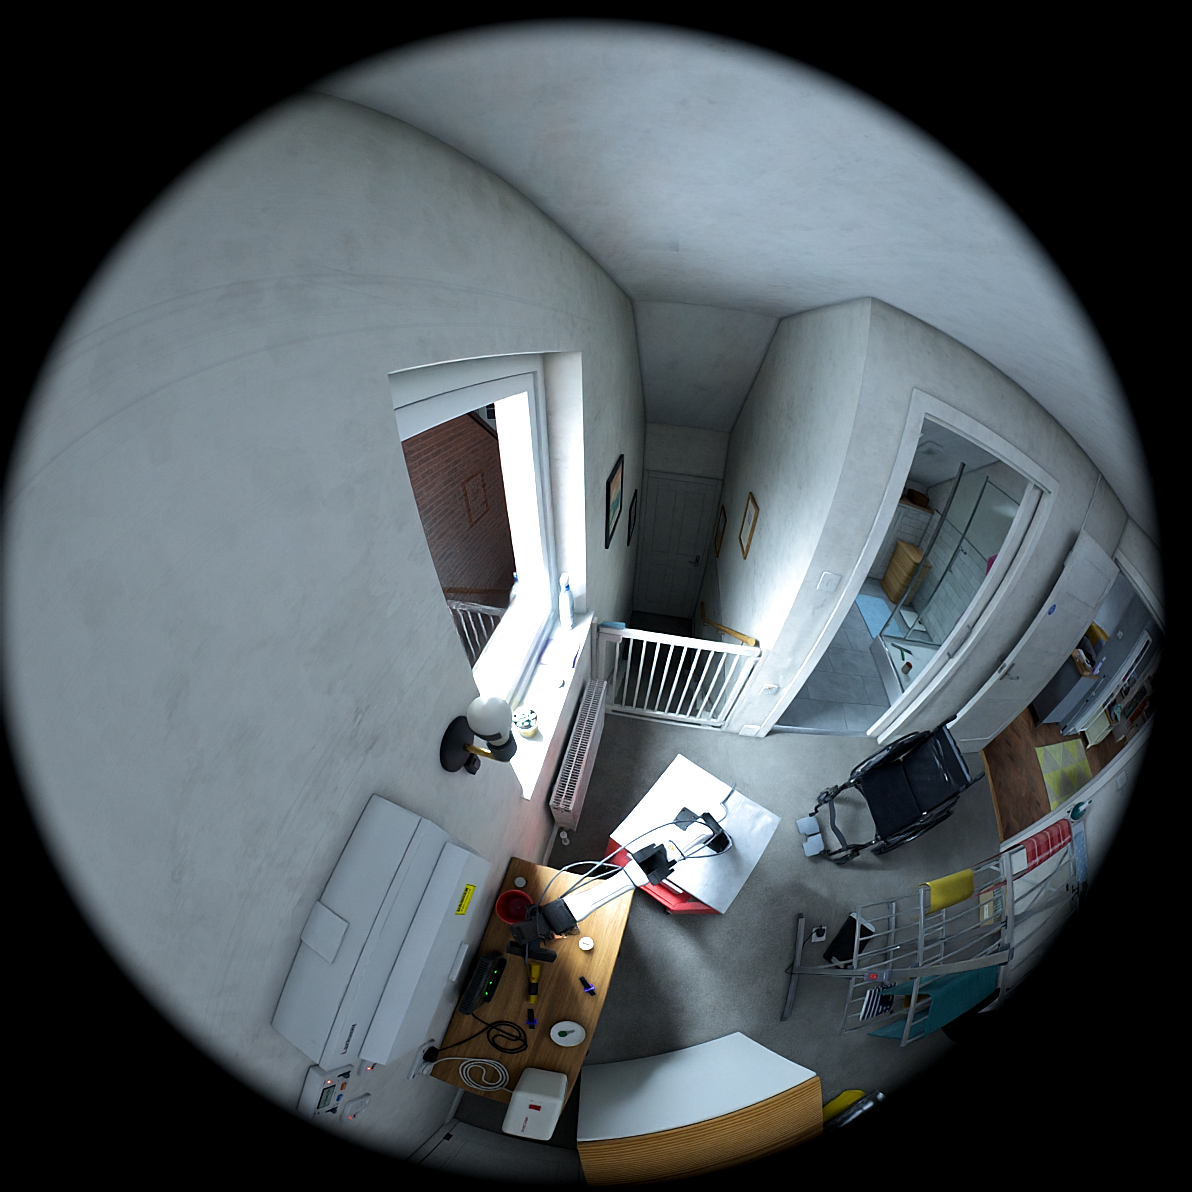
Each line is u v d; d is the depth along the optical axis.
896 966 0.581
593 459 1.220
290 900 0.179
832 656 2.442
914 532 2.723
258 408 0.152
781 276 0.651
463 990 0.537
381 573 0.331
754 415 2.133
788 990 0.752
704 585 4.117
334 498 0.251
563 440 1.054
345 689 0.294
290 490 0.203
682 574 4.339
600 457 1.337
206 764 0.136
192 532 0.127
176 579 0.120
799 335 1.139
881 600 2.950
